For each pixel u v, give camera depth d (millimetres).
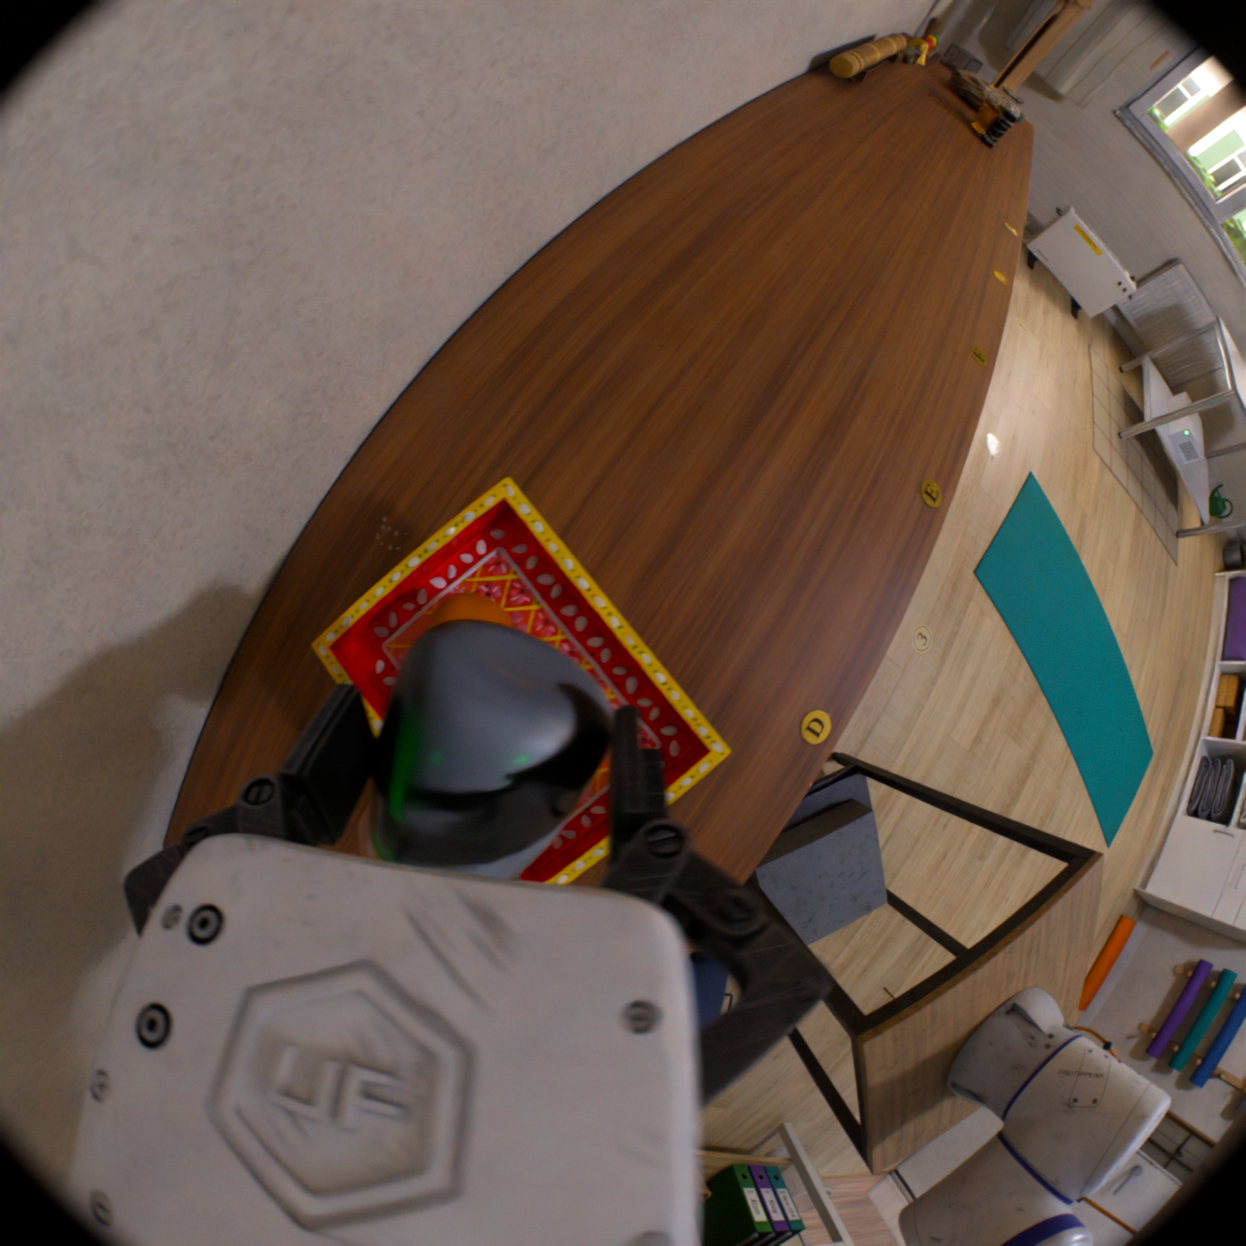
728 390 389
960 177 467
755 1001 70
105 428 129
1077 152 923
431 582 272
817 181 421
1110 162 824
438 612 232
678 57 256
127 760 235
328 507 348
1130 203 917
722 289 395
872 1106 352
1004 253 462
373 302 255
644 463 378
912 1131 359
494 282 363
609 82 238
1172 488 1574
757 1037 64
